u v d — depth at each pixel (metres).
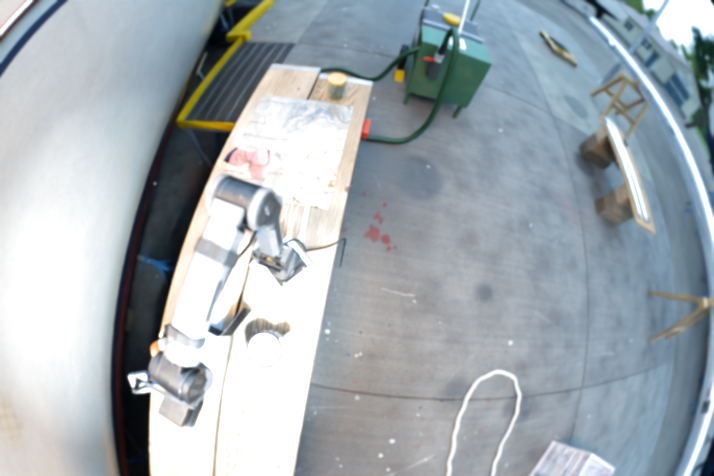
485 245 1.543
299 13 2.317
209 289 0.298
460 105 1.699
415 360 1.290
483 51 1.340
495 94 2.086
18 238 0.255
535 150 1.896
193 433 0.551
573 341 1.377
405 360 1.286
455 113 1.830
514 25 3.020
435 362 1.293
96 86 0.437
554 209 1.710
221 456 0.539
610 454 1.014
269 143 0.880
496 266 1.504
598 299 1.500
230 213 0.313
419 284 1.427
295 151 0.877
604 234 1.713
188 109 1.678
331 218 0.810
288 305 0.714
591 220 1.738
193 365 0.285
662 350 1.377
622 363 1.328
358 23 2.293
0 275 0.187
